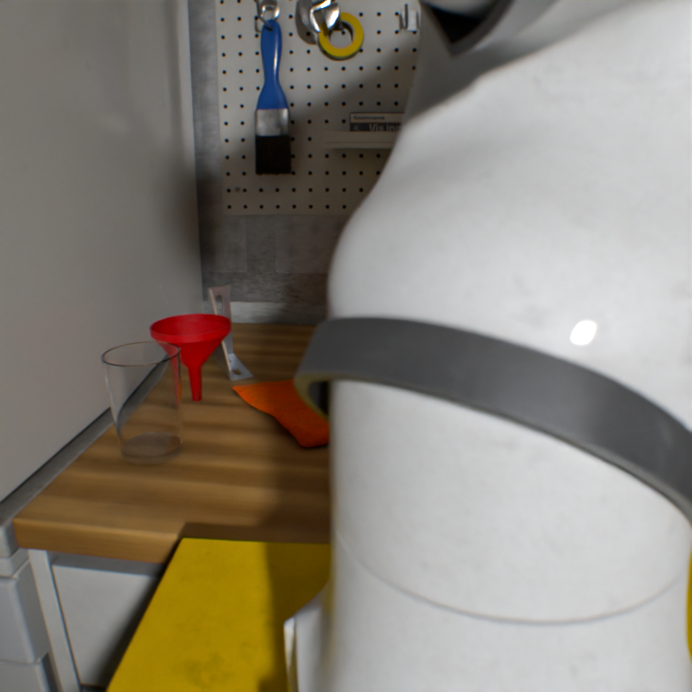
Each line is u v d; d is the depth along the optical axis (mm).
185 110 873
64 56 557
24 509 483
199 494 513
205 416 666
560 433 112
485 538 135
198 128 941
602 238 123
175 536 457
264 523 474
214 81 917
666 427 119
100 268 652
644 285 119
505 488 130
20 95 496
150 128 759
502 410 113
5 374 495
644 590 141
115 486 522
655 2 140
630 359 119
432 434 134
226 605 339
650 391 122
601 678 142
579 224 125
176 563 374
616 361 119
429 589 145
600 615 139
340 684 166
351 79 875
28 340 526
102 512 483
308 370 144
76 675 535
